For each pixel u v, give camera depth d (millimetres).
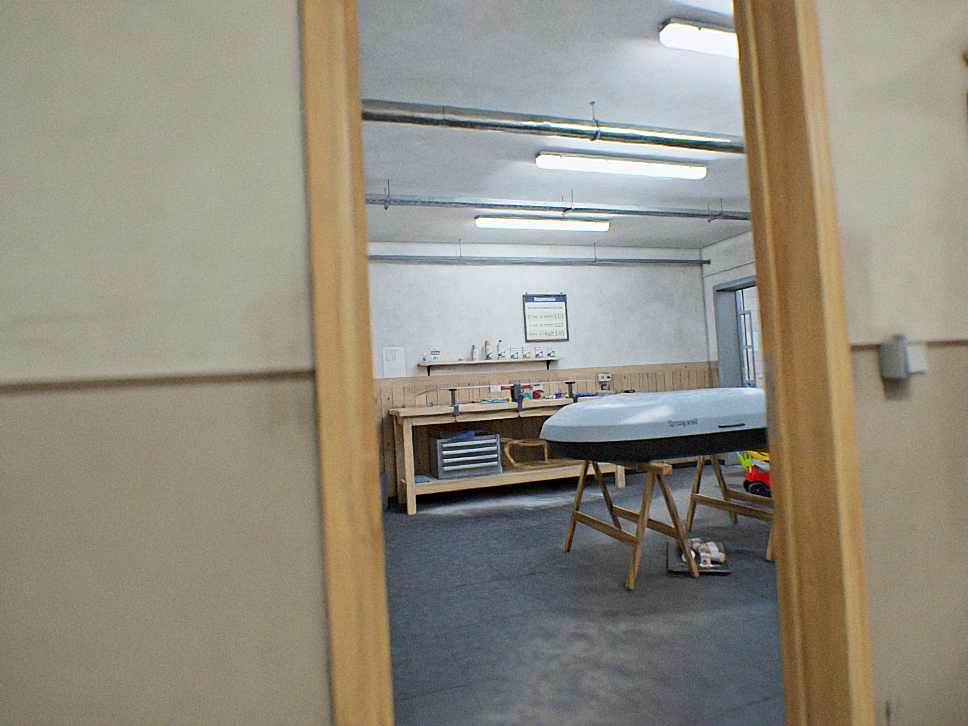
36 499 710
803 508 1179
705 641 2245
